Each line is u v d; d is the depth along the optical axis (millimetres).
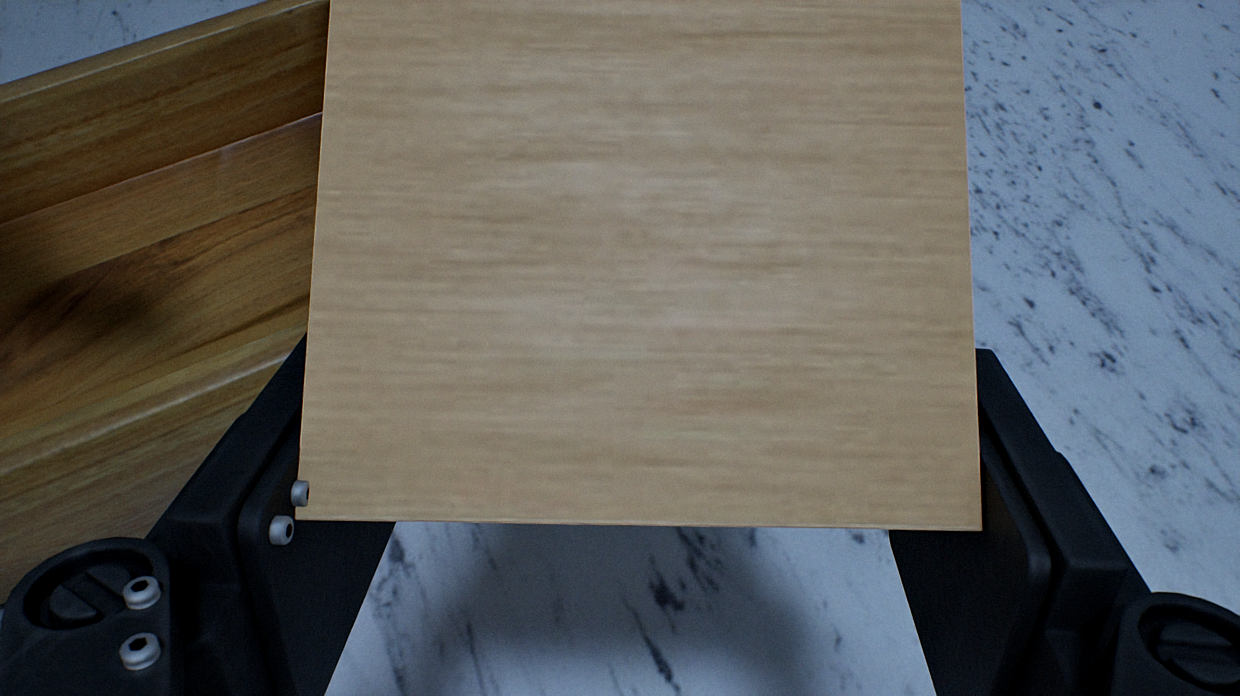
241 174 307
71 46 375
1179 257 274
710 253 91
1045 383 252
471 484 87
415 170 92
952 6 95
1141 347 257
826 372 89
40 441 199
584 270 90
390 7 94
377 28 94
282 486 84
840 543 228
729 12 94
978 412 96
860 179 92
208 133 310
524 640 219
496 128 92
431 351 89
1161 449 238
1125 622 72
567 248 91
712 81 93
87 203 304
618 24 94
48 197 301
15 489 201
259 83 305
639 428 88
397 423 88
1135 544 223
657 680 212
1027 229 285
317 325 89
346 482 87
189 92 296
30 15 390
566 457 88
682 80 93
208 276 280
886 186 92
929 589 103
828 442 88
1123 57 329
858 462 88
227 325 268
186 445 215
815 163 92
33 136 284
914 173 92
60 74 278
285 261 282
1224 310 262
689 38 94
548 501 87
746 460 88
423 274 90
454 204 91
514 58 93
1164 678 67
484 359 89
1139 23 340
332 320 89
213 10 383
